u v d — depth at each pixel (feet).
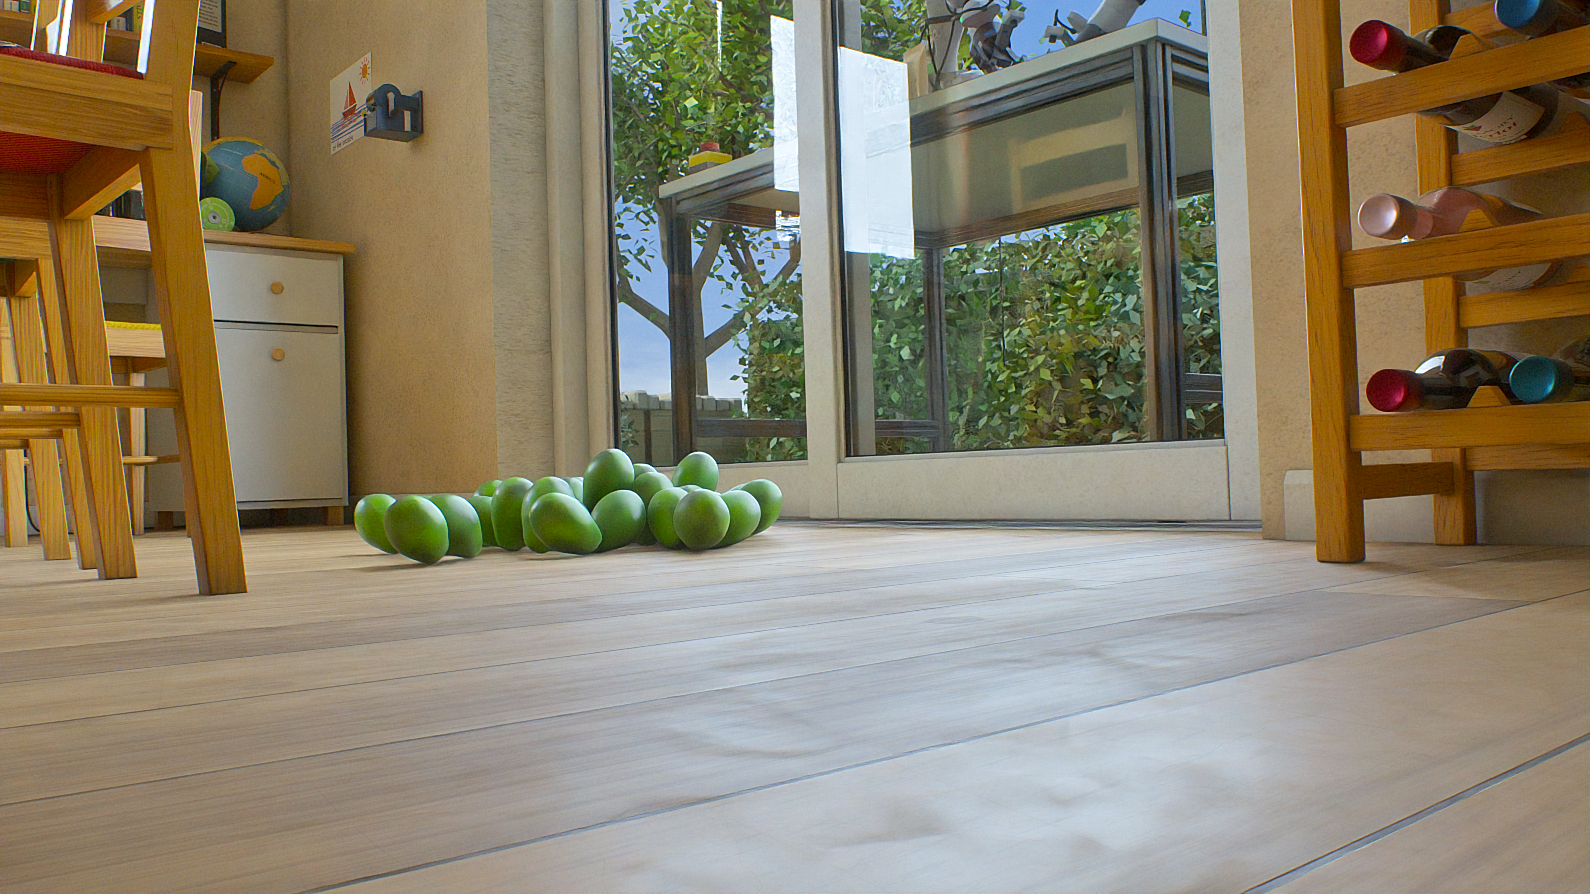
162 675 1.968
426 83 9.962
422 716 1.548
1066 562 3.760
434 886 0.881
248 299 10.309
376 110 9.747
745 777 1.179
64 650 2.332
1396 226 3.138
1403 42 3.181
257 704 1.670
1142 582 3.028
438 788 1.172
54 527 5.939
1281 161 4.511
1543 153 3.696
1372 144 4.258
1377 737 1.252
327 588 3.667
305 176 12.051
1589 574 2.827
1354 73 4.302
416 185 10.116
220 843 1.004
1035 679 1.678
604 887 0.869
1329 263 3.407
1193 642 1.974
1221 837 0.936
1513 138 3.714
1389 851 0.886
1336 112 3.407
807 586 3.229
